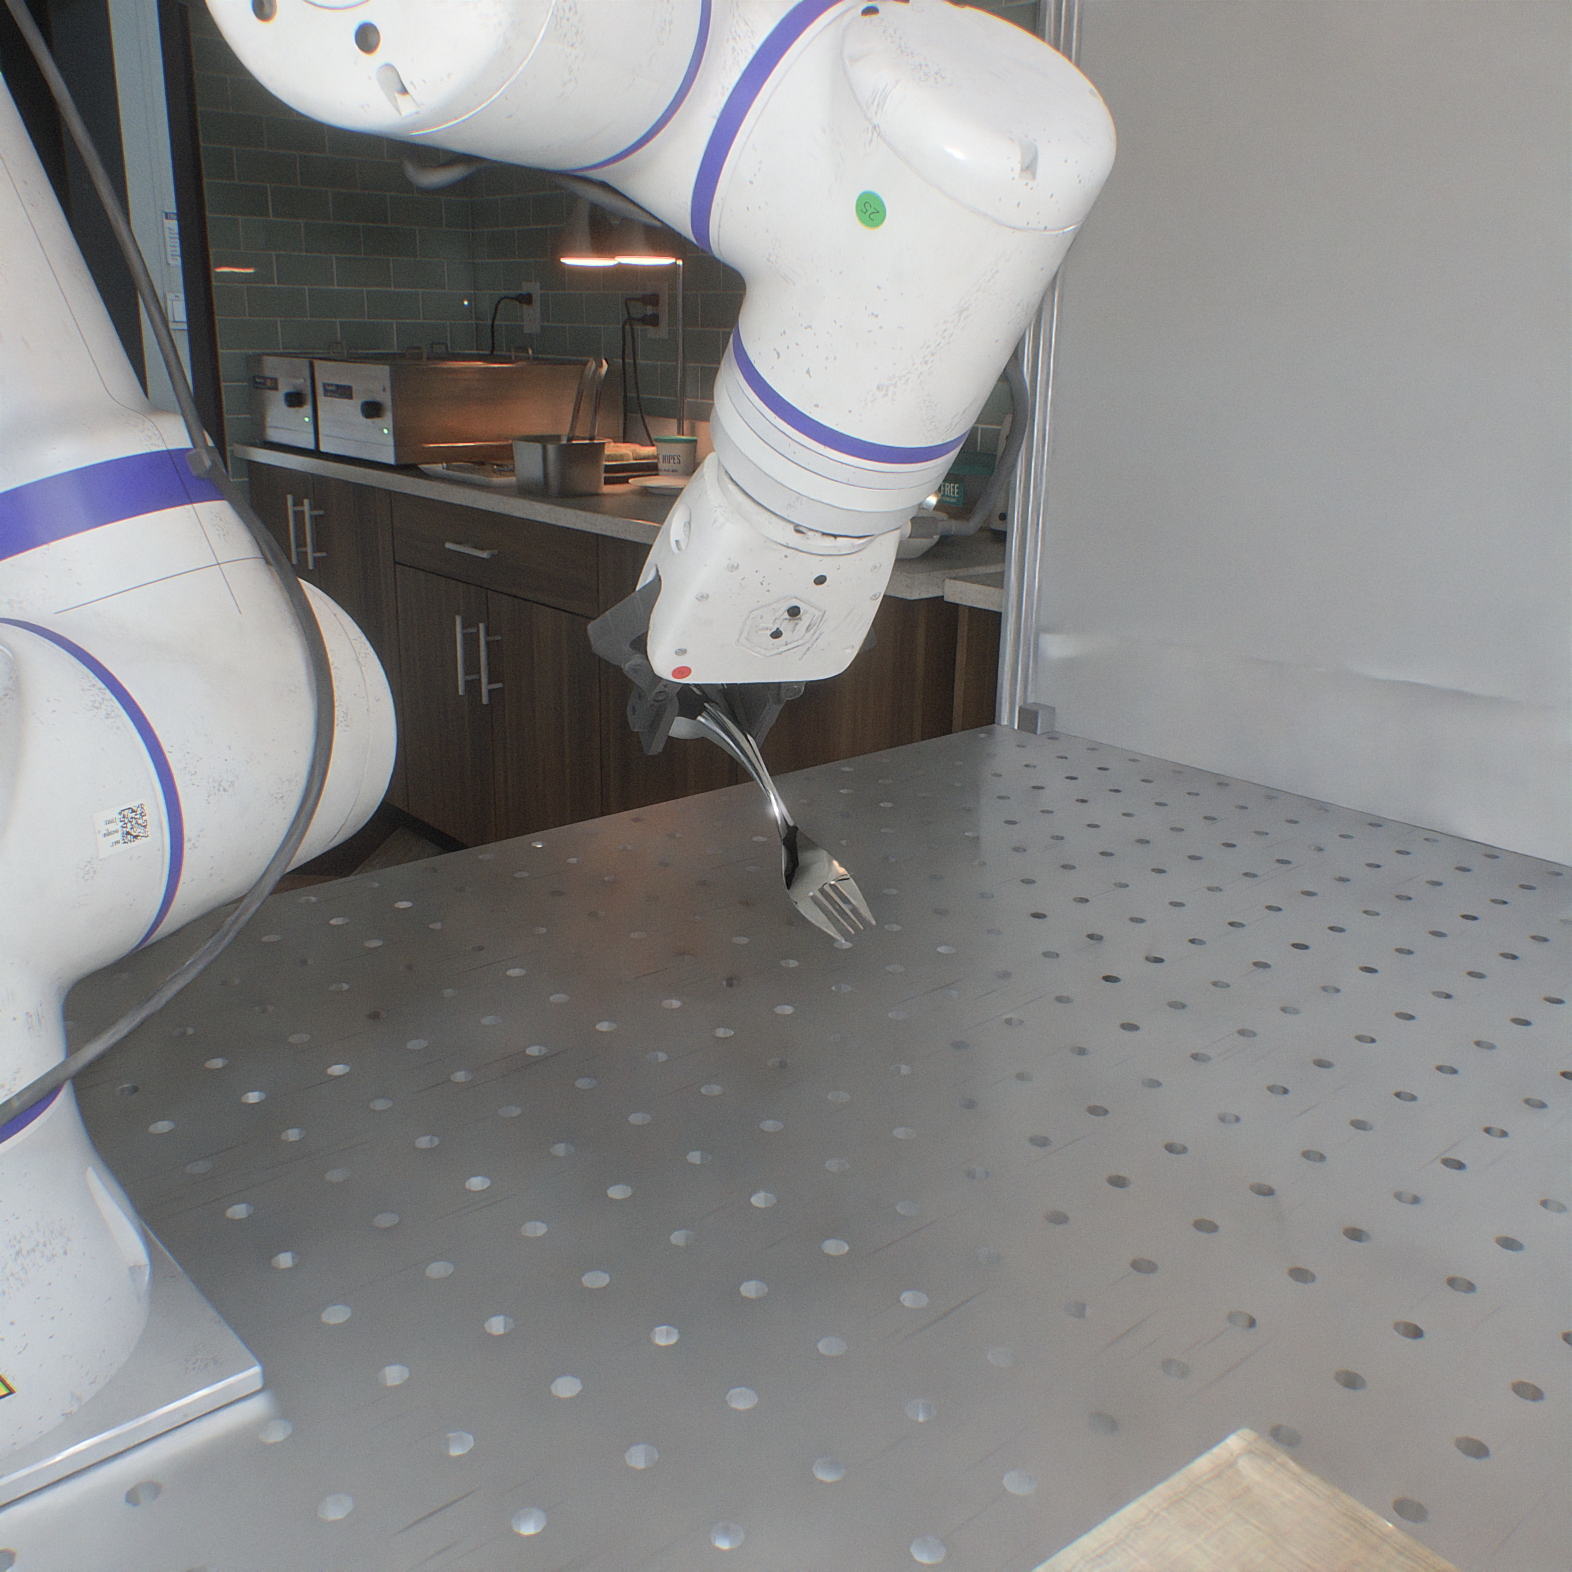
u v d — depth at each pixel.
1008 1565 0.528
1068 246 0.515
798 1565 0.526
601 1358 0.629
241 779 0.660
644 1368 0.623
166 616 0.656
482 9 0.368
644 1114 0.823
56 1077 0.544
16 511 0.632
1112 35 1.408
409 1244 0.703
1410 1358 0.639
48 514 0.635
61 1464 0.555
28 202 0.668
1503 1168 0.786
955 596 1.978
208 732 0.644
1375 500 1.300
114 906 0.600
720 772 2.466
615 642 0.674
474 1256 0.695
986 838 1.272
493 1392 0.608
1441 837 1.299
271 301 3.718
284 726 0.689
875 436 0.549
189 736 0.634
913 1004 0.960
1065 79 0.506
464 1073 0.865
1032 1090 0.856
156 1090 0.836
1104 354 1.479
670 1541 0.536
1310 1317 0.664
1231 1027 0.938
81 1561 0.522
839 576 0.645
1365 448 1.298
